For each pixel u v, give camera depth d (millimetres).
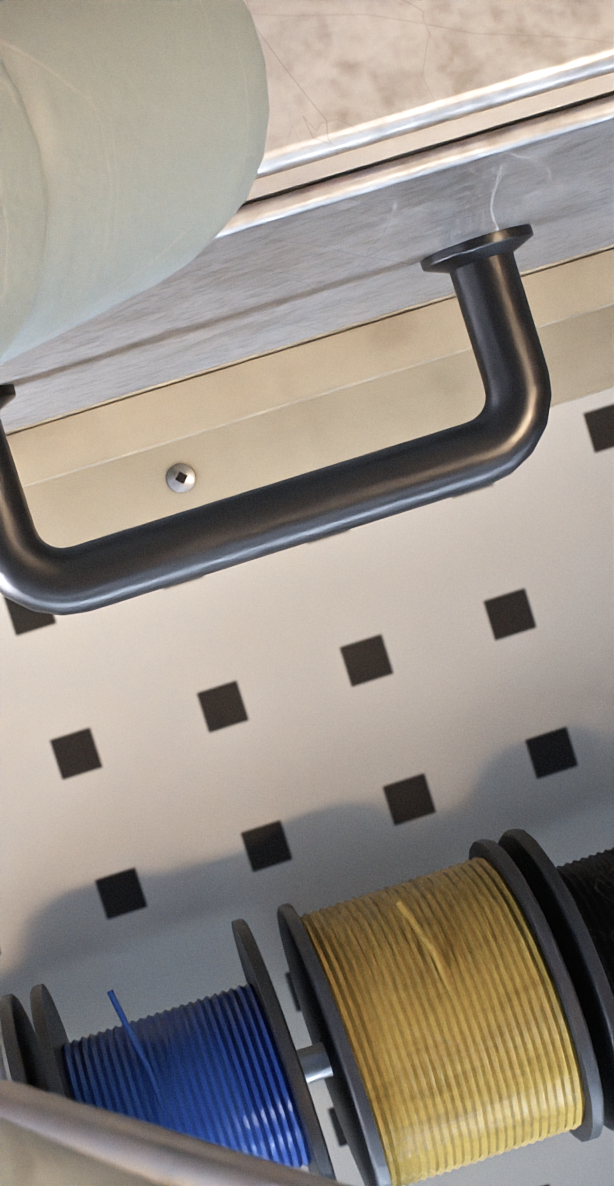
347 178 171
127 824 437
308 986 377
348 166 172
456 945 367
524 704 442
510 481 439
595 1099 362
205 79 62
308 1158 377
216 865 439
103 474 430
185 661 436
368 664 439
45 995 391
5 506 245
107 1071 374
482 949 366
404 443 253
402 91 169
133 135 60
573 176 210
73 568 246
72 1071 376
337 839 441
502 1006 361
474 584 440
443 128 172
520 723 442
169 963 439
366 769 440
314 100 168
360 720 440
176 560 247
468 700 441
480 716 442
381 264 242
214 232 68
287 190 171
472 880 381
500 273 248
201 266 187
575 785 444
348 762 440
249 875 439
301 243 194
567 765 444
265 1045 372
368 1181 384
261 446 433
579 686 443
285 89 168
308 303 264
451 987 362
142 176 60
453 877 386
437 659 440
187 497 432
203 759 437
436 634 440
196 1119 368
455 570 439
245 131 65
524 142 172
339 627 438
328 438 434
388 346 374
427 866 443
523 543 440
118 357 256
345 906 388
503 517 440
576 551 441
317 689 438
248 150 66
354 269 237
